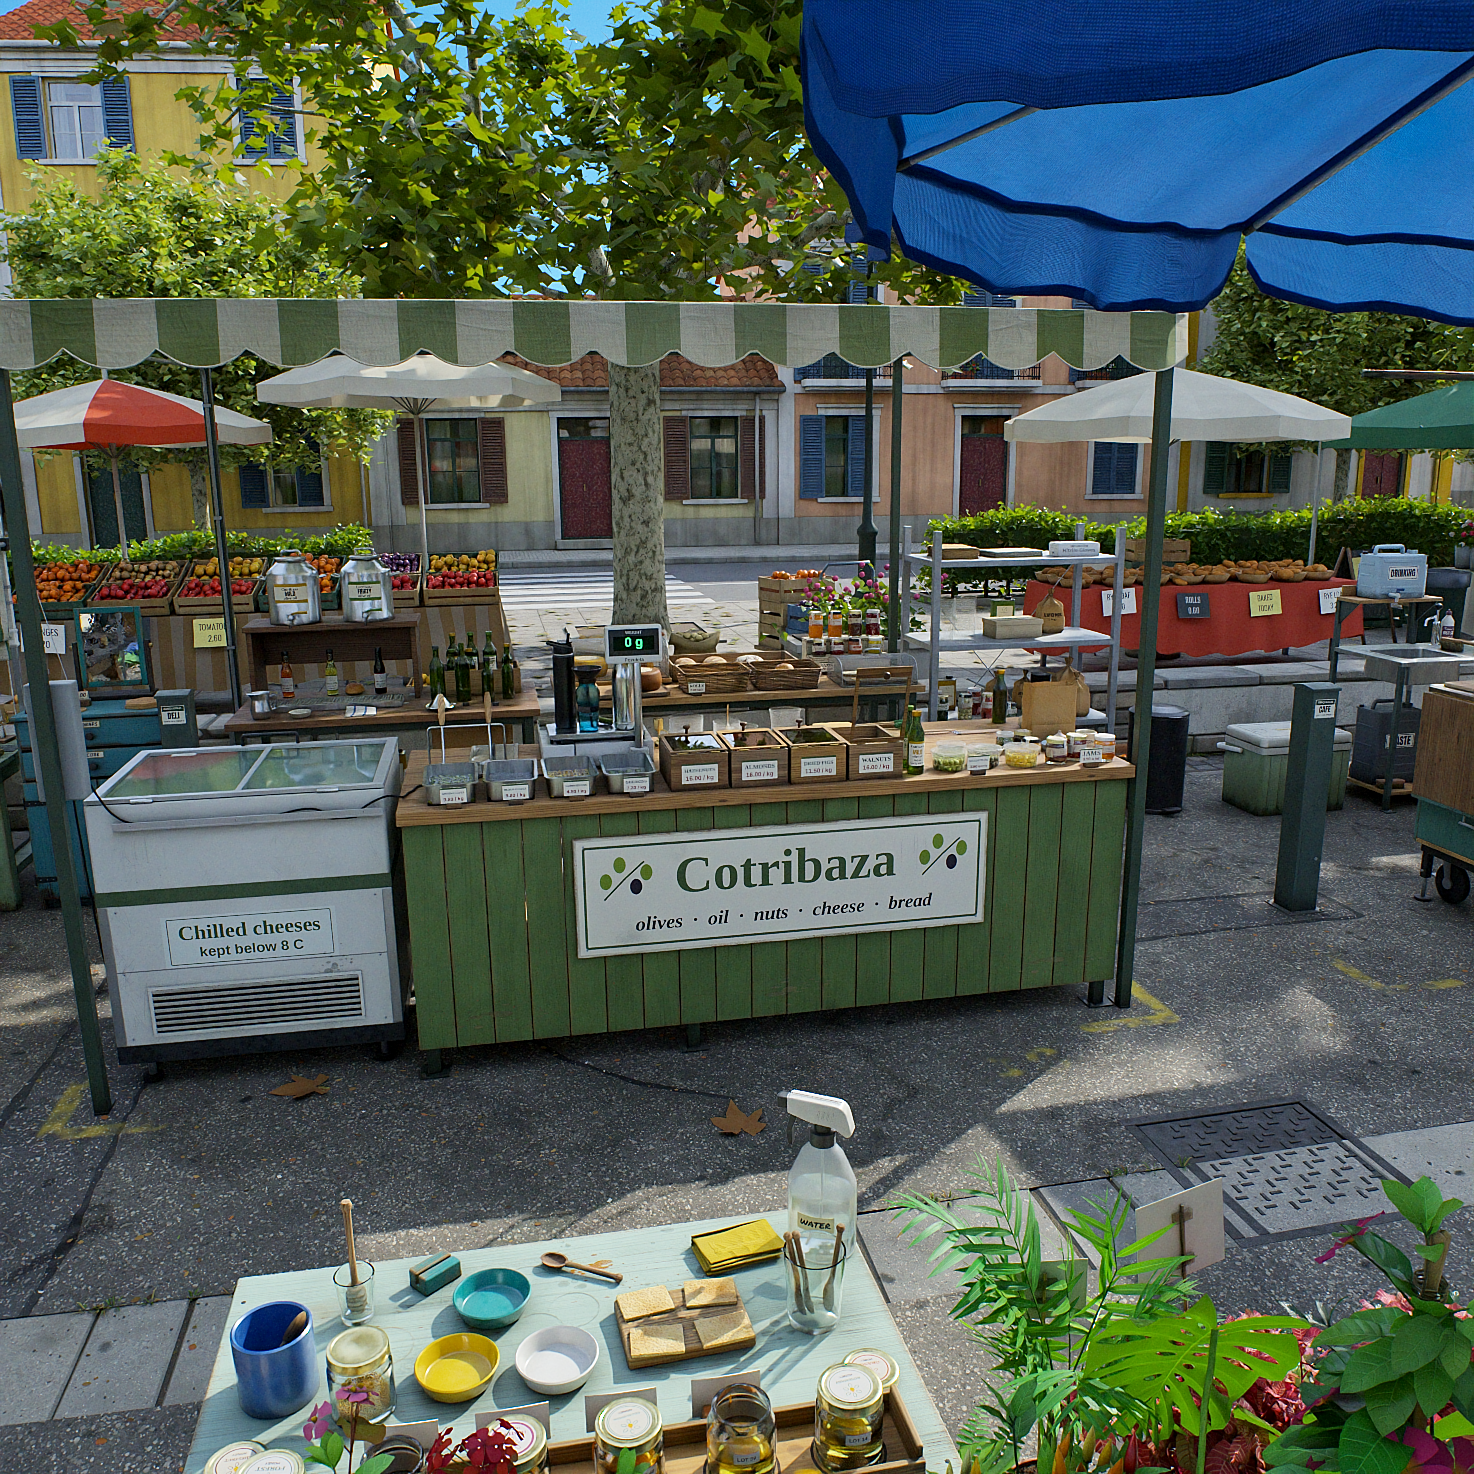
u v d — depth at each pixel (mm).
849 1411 1169
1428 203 1781
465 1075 3707
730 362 3318
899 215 1552
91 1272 2787
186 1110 3504
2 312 2945
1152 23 610
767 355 3347
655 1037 3944
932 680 5779
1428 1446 696
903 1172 3181
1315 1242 2859
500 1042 3703
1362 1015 4023
